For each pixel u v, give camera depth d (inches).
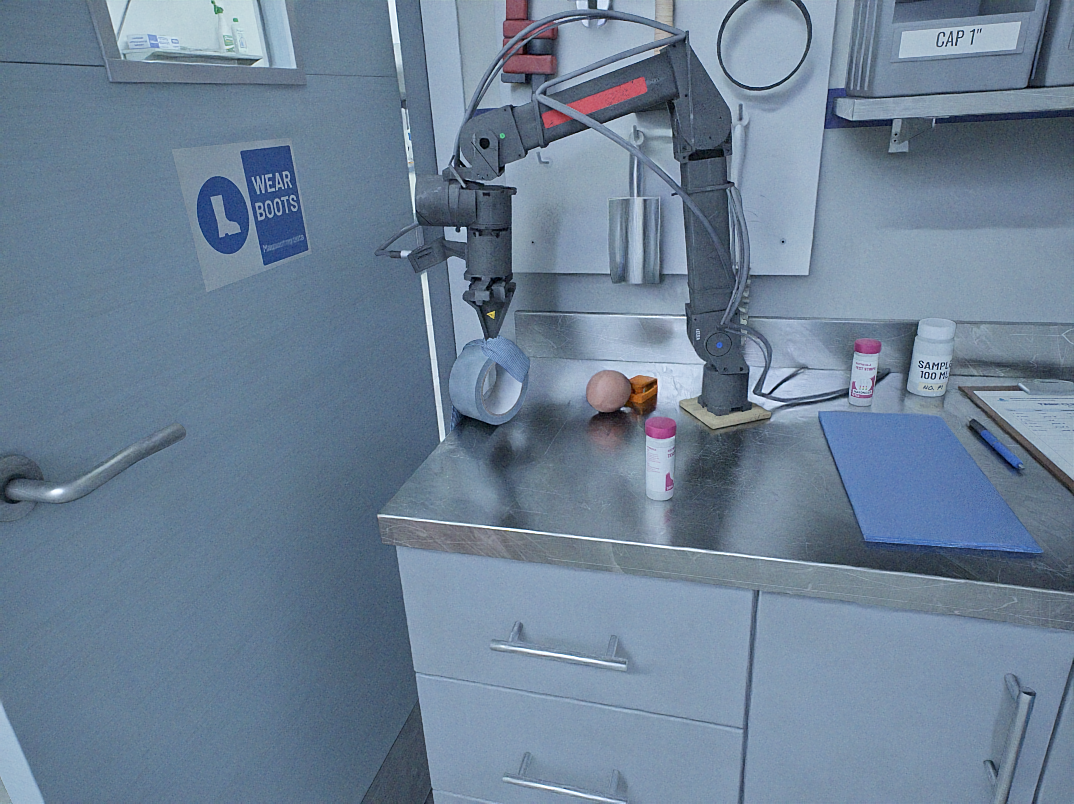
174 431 25.19
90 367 24.61
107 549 25.73
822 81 37.79
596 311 47.16
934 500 29.37
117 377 25.68
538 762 35.38
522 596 31.58
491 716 35.01
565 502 31.04
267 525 34.39
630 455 34.79
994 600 25.03
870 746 29.75
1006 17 28.35
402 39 43.64
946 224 39.93
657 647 30.70
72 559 24.41
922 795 30.01
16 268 21.99
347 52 38.76
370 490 43.94
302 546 37.31
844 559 26.39
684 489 31.56
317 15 35.99
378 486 44.90
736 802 32.93
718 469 33.07
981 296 40.88
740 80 38.75
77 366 24.13
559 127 32.65
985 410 37.25
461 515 30.48
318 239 37.07
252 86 31.65
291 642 36.91
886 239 41.00
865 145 39.46
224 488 31.34
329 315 38.45
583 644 31.72
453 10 41.94
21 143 21.95
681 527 28.82
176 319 28.15
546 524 29.50
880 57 29.86
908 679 28.05
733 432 36.56
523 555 29.69
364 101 40.70
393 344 45.72
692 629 29.85
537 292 47.74
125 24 141.77
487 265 35.22
